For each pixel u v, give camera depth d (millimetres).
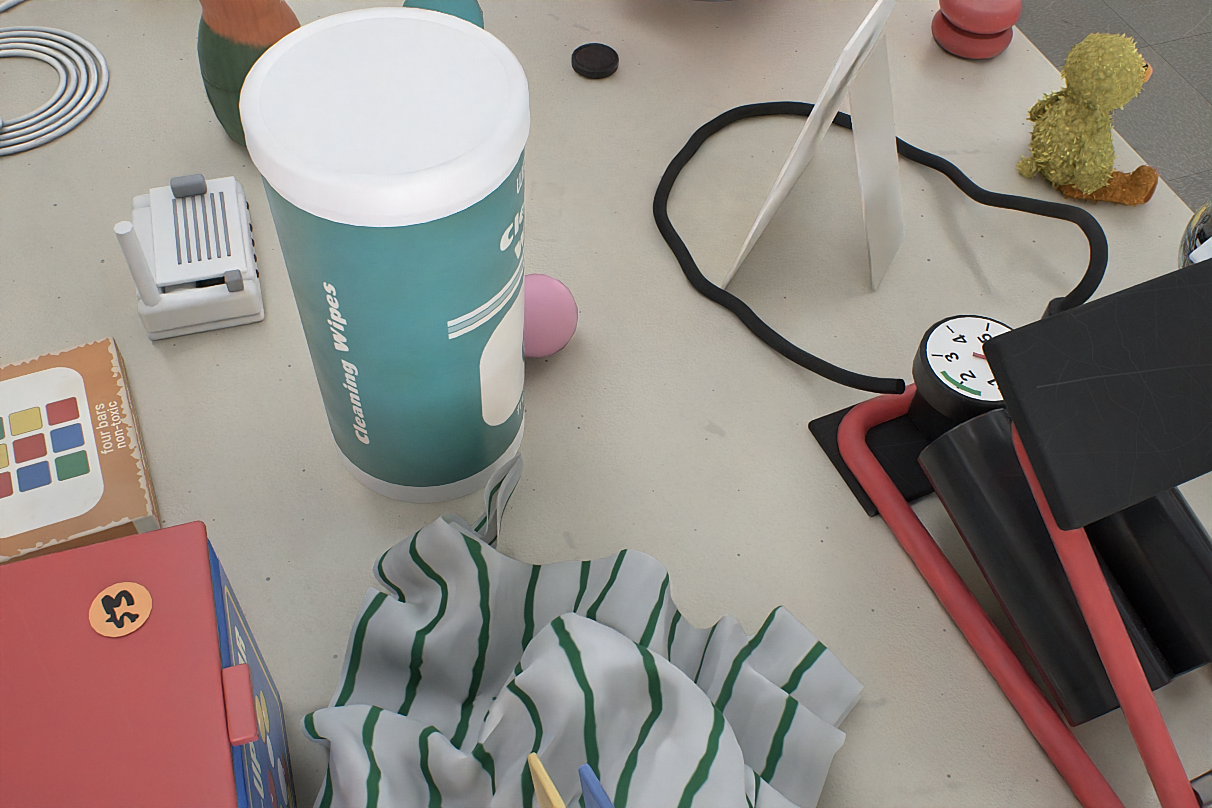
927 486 570
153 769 334
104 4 785
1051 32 2071
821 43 792
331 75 429
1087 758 482
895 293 655
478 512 557
